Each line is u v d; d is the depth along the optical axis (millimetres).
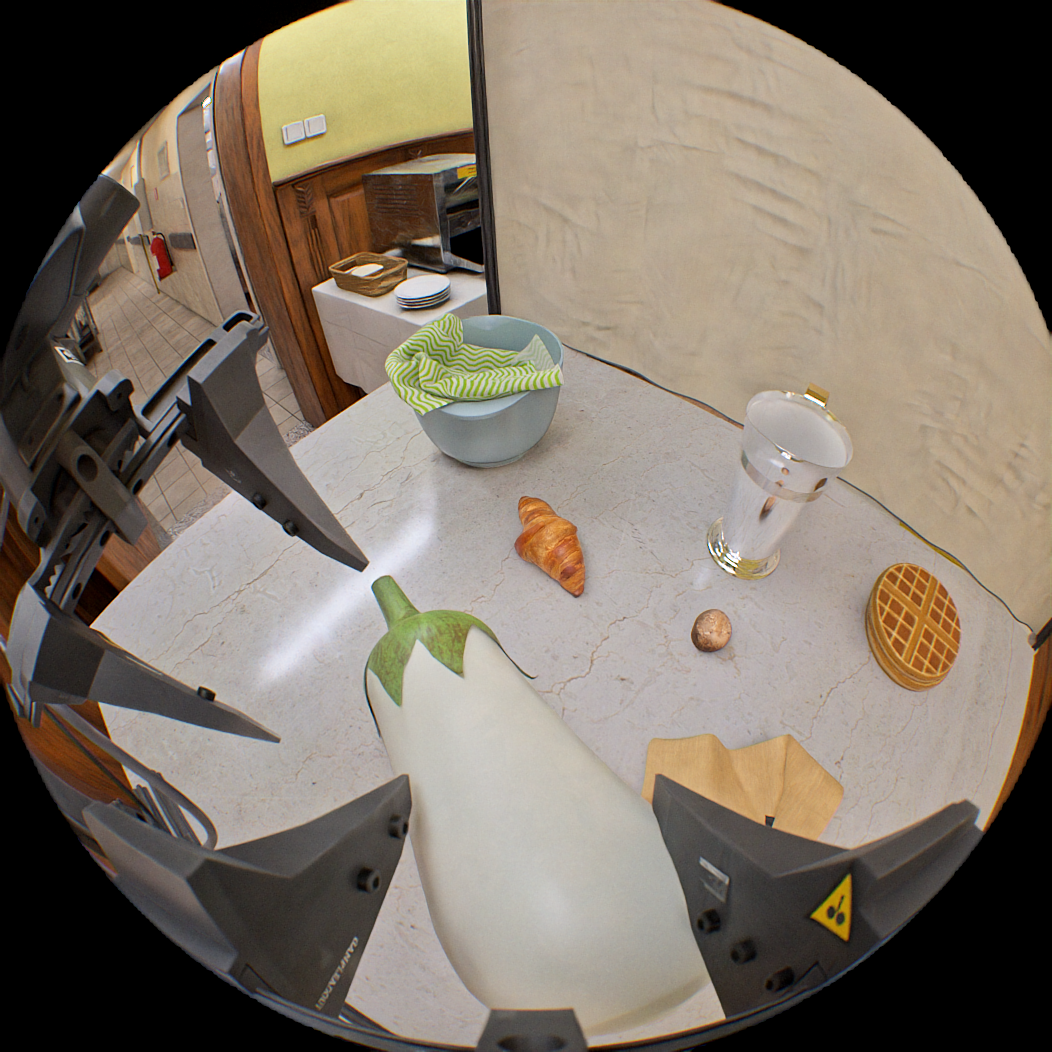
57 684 65
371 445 730
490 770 106
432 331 633
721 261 577
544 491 657
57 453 77
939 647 430
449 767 109
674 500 641
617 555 589
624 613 539
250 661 503
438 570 583
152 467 117
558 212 687
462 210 1341
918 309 407
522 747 113
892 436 546
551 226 718
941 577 533
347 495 666
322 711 468
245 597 560
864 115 256
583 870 81
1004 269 234
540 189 675
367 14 777
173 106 1227
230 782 405
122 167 2808
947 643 434
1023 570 425
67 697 82
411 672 132
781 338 590
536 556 554
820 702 450
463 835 94
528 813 95
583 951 66
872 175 325
